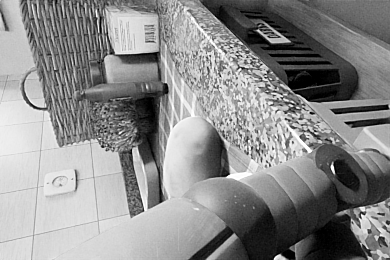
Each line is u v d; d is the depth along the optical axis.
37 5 0.524
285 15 0.634
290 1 0.612
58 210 0.744
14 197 0.759
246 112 0.220
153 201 0.662
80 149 0.916
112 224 0.729
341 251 0.065
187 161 0.243
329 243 0.069
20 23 1.088
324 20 0.532
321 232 0.076
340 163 0.072
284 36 0.513
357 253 0.066
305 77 0.539
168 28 0.398
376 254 0.126
